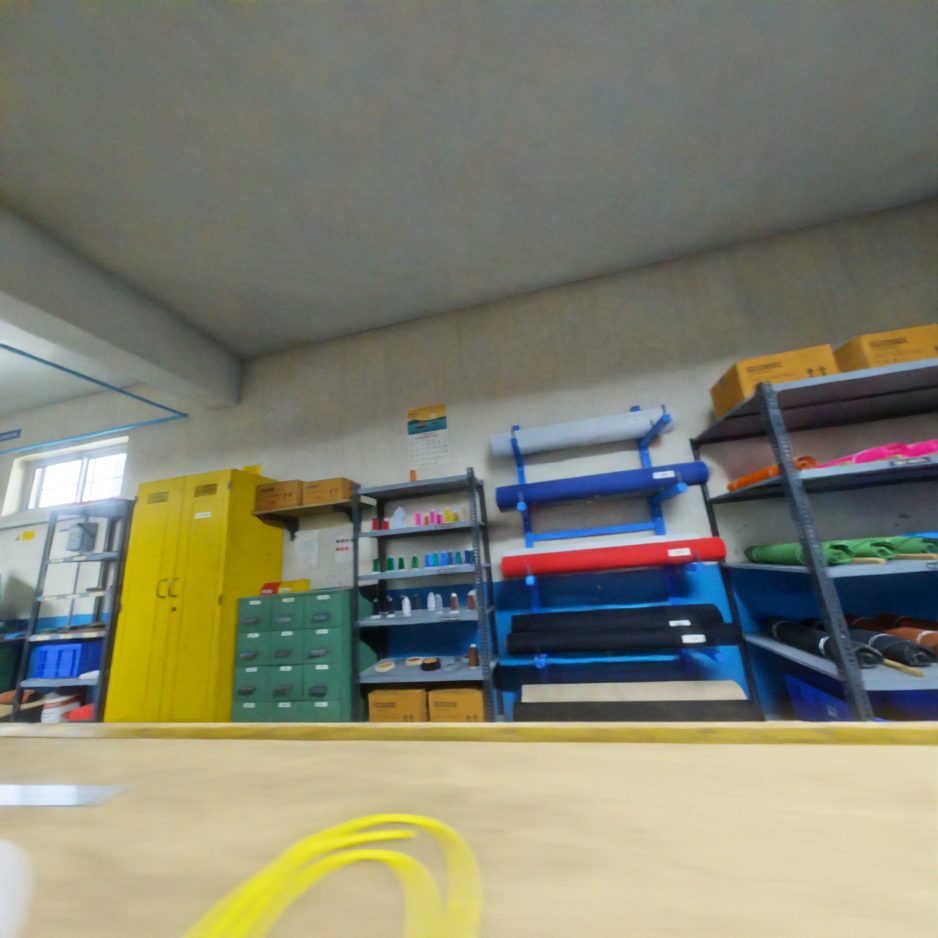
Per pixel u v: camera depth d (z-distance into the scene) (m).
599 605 1.965
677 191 1.867
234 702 1.874
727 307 2.159
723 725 0.325
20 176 1.538
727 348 2.108
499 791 0.262
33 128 1.385
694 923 0.159
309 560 2.407
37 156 1.474
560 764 0.288
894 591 1.699
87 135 1.421
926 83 1.502
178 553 2.084
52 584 2.869
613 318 2.304
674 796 0.240
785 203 1.991
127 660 2.004
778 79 1.444
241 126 1.437
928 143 1.742
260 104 1.376
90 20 1.138
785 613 1.774
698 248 2.244
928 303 1.927
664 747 0.299
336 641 1.824
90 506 2.429
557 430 1.988
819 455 1.887
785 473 1.278
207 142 1.479
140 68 1.252
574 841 0.210
